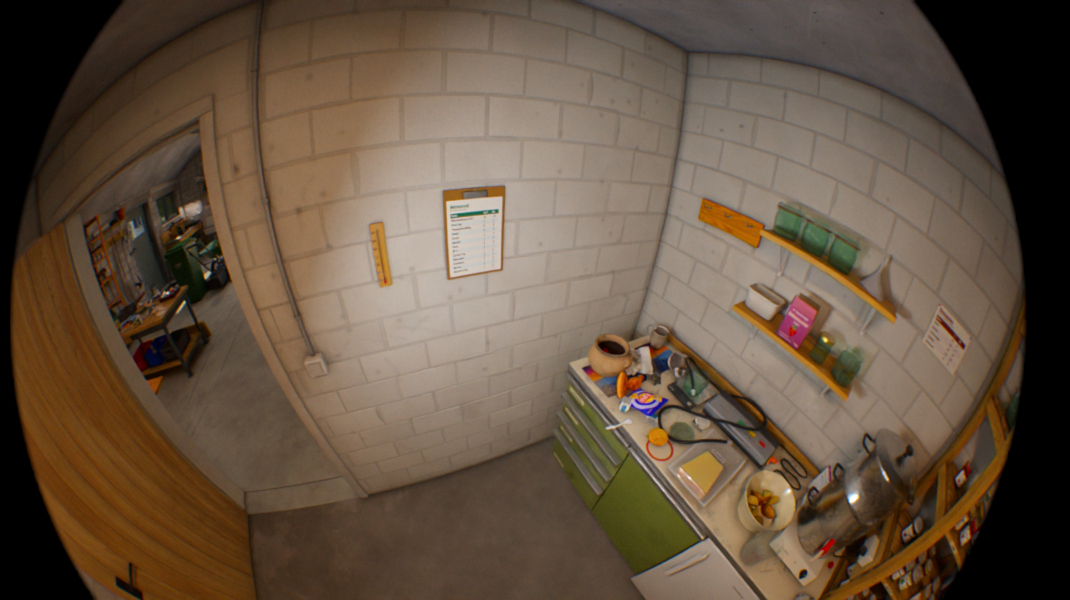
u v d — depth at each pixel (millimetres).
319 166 674
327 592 978
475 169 895
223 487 1086
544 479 1769
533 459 1890
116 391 422
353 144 688
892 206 387
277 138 565
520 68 751
